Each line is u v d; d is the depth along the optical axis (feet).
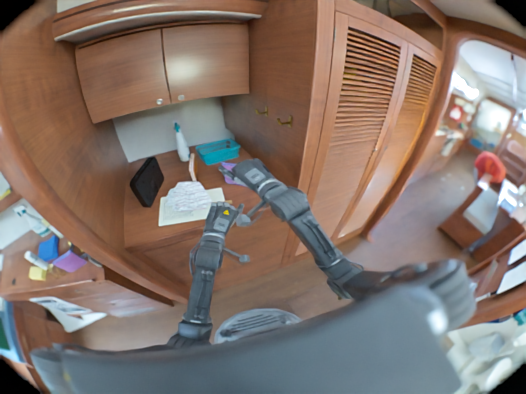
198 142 4.055
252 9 1.202
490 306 0.917
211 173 2.987
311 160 2.082
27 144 0.620
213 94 2.277
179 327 1.070
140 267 1.979
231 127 3.809
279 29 1.306
